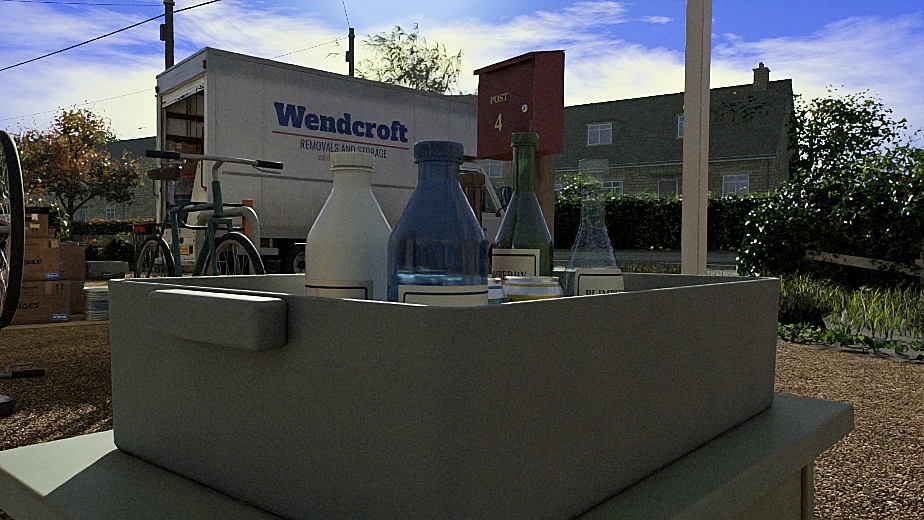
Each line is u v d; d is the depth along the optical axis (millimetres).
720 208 19310
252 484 409
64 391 2967
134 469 485
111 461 502
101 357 3863
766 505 626
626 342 435
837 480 1915
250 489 411
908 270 7403
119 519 397
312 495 373
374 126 11107
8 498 471
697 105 1994
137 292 494
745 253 9639
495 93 2600
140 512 407
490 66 2596
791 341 4809
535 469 360
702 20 1984
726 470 494
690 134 2009
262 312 367
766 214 9217
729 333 582
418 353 319
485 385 323
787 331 5366
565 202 21839
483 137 2658
